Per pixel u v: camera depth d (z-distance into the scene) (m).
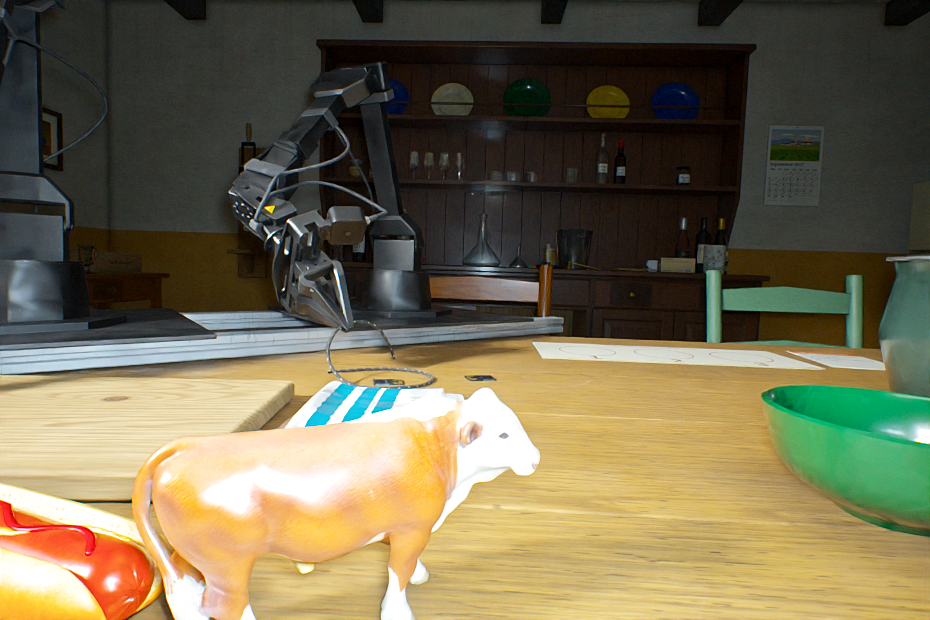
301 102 2.936
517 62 2.799
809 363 0.761
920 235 2.601
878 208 2.805
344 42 2.655
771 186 2.824
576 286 2.453
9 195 0.618
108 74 2.986
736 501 0.284
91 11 2.848
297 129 0.692
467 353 0.749
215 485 0.145
